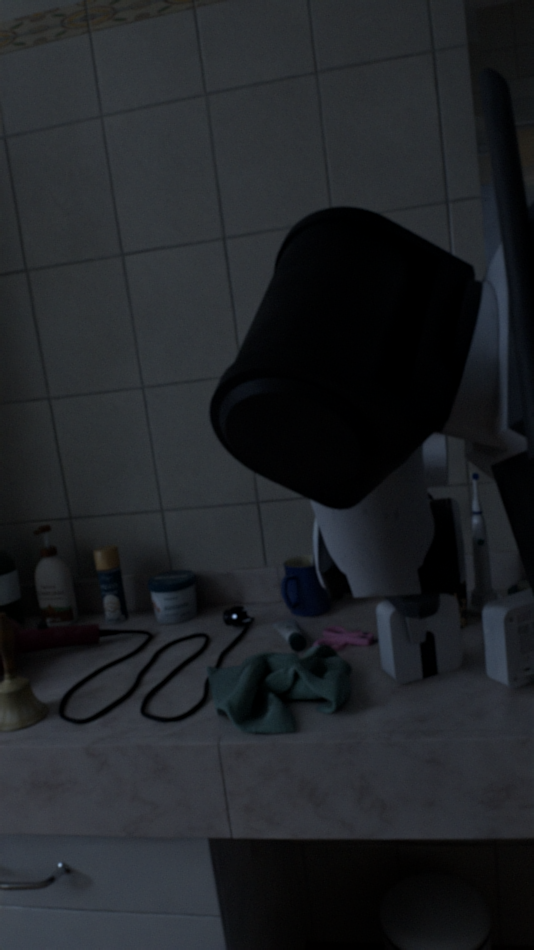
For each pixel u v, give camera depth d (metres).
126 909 0.977
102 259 1.311
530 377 0.300
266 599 1.359
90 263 1.317
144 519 1.395
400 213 1.204
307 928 1.507
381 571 0.531
